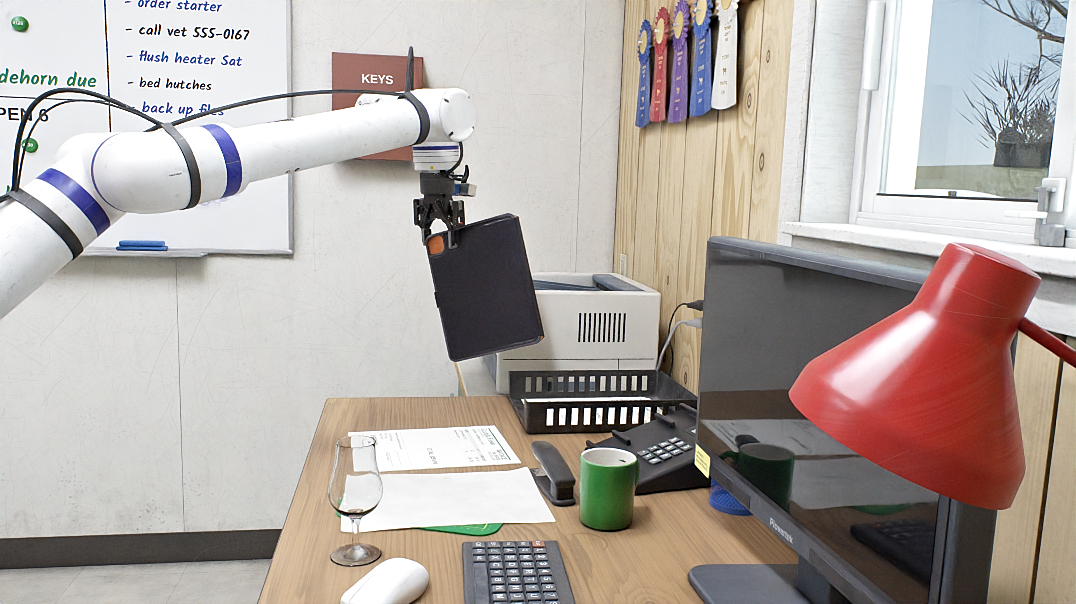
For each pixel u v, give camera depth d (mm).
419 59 2416
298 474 2633
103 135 1243
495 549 1037
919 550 691
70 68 2347
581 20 2562
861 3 1379
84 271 2445
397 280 2592
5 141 2348
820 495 844
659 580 1013
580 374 1832
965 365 449
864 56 1352
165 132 1197
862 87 1357
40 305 2440
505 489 1282
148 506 2574
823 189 1417
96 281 2454
